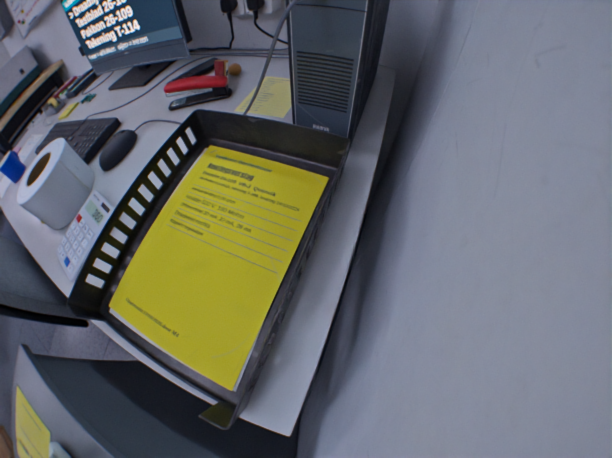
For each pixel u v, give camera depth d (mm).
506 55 87
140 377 503
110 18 321
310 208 310
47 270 278
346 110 290
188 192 324
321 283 277
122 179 351
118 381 406
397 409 128
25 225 321
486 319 83
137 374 510
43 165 273
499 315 75
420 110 365
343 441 197
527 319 58
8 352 736
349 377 305
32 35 361
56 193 265
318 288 275
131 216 278
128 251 288
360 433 167
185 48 431
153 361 225
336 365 462
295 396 226
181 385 226
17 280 228
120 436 232
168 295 263
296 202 314
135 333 244
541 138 64
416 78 488
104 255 247
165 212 311
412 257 224
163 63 537
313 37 208
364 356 273
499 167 99
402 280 234
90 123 413
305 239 295
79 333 890
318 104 296
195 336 244
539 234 63
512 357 58
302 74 259
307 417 573
